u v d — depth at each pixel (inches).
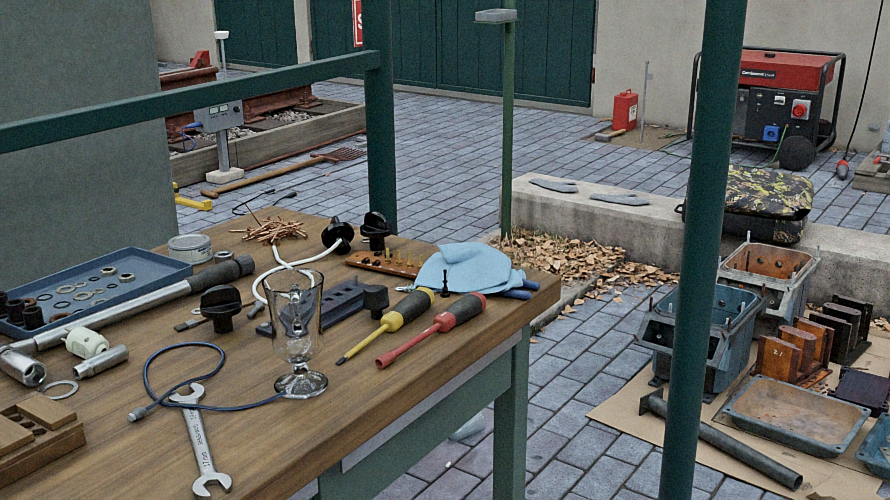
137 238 78.49
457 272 55.68
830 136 206.67
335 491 43.92
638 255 144.52
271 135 209.31
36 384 44.22
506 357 56.33
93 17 70.61
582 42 245.51
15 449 37.03
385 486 47.63
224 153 192.80
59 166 70.83
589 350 118.00
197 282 54.37
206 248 59.72
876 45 201.89
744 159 206.54
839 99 204.29
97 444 39.43
